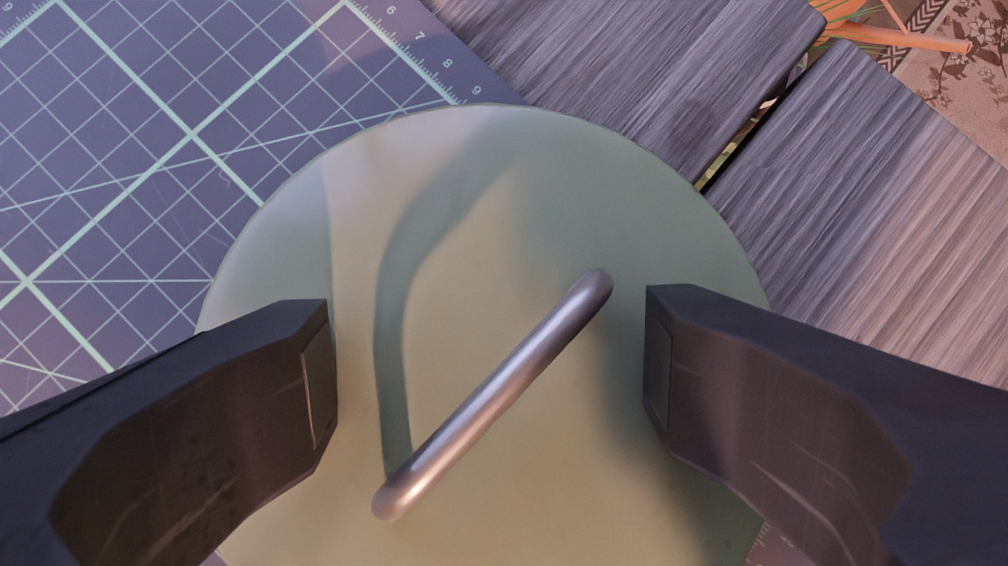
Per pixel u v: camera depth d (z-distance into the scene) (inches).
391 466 4.69
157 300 5.48
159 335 5.44
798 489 3.18
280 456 3.81
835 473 2.91
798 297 5.91
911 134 6.22
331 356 4.59
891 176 6.14
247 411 3.56
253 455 3.64
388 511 3.74
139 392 3.03
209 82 5.79
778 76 6.25
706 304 4.11
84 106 5.70
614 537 4.73
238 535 4.65
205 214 5.61
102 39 5.80
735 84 6.19
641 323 4.96
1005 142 40.53
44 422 2.74
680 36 6.24
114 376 3.23
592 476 4.76
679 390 3.96
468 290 4.91
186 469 3.14
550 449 4.77
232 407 3.47
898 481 2.33
